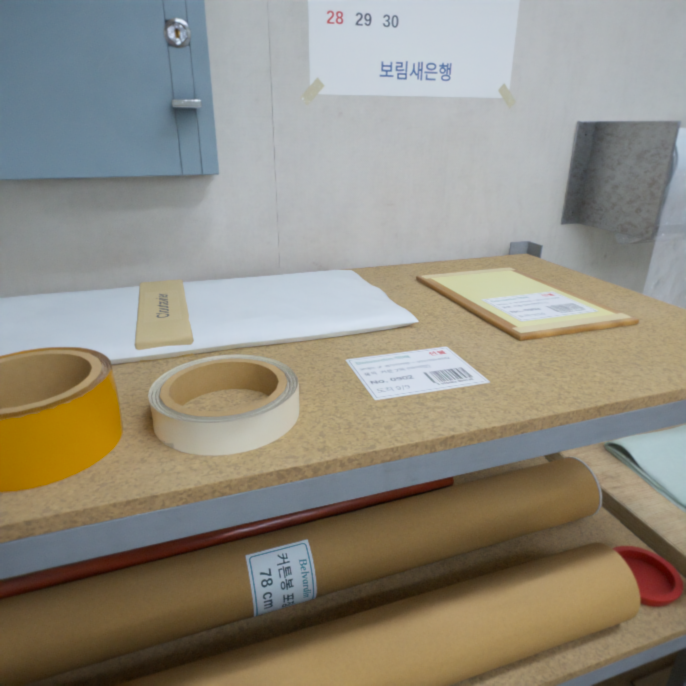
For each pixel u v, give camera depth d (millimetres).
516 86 751
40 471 296
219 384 406
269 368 390
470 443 359
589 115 808
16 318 505
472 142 761
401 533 605
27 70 501
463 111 739
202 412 330
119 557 632
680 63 826
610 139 789
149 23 518
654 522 737
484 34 708
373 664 459
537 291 630
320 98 670
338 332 504
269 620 579
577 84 781
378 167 729
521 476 687
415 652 471
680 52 819
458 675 483
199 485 301
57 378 363
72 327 486
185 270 695
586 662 535
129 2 507
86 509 283
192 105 538
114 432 335
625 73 801
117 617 506
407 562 607
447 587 535
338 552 580
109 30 510
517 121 772
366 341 500
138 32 518
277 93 651
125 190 636
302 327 495
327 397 398
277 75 644
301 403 389
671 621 579
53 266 642
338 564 576
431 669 471
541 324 526
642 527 742
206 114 565
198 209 672
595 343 497
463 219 804
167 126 557
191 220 674
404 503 640
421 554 610
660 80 826
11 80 499
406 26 671
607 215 812
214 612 534
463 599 511
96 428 320
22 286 639
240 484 310
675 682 669
